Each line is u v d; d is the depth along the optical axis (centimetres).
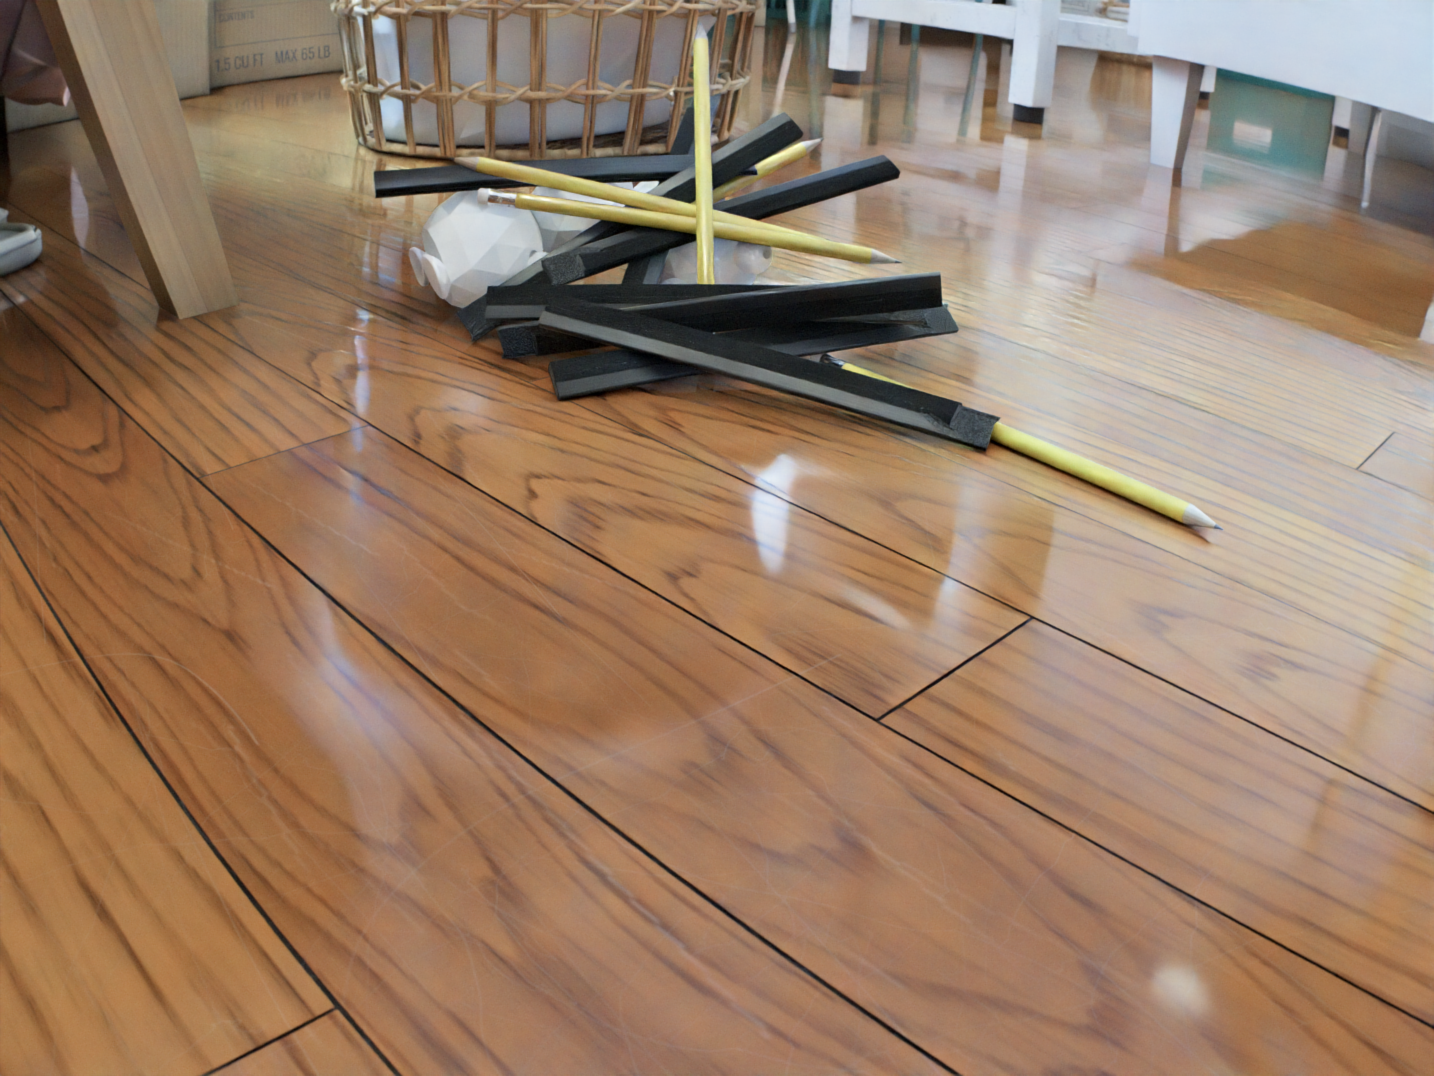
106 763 24.0
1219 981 20.1
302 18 157.5
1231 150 138.1
